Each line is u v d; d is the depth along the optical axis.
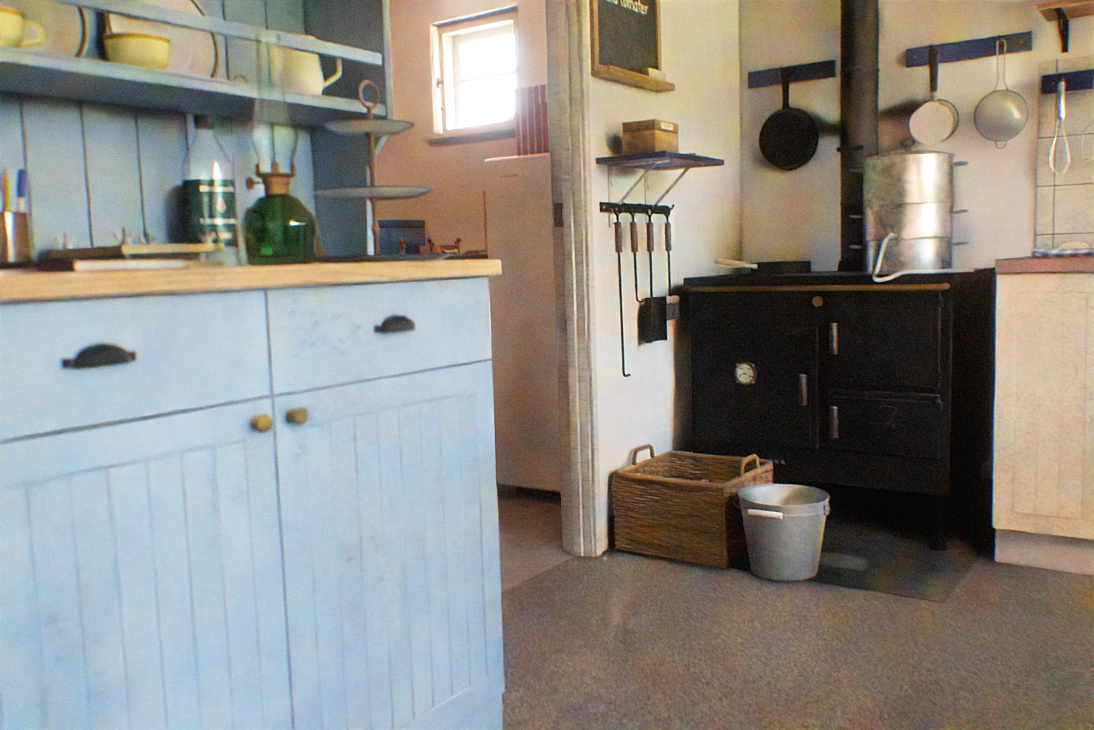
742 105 3.589
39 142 1.476
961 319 2.785
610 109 2.850
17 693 1.061
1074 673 1.978
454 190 4.416
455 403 1.652
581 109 2.722
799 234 3.516
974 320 2.930
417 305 1.566
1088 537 2.497
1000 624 2.244
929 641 2.161
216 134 1.733
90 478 1.121
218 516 1.268
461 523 1.675
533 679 2.034
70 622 1.107
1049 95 3.007
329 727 1.439
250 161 1.795
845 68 3.186
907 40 3.235
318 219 1.925
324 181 1.904
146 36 1.422
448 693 1.662
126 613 1.164
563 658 2.135
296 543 1.376
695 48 3.286
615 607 2.434
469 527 1.694
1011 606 2.353
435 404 1.610
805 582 2.570
